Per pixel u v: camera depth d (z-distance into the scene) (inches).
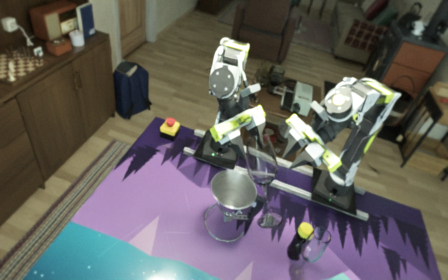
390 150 117.78
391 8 170.21
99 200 39.76
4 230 68.31
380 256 40.28
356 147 39.44
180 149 49.80
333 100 26.14
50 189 78.69
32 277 31.23
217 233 38.94
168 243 36.75
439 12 106.78
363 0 223.53
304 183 48.50
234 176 38.46
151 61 140.87
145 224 38.20
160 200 41.40
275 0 139.98
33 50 72.60
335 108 25.82
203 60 150.36
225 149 47.96
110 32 116.46
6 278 60.69
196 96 124.22
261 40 153.00
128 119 105.84
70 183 81.20
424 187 104.15
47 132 72.02
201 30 180.53
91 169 85.88
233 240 38.32
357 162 41.42
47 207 74.57
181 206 41.22
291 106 72.84
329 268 37.71
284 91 77.09
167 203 41.21
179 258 35.53
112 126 101.65
